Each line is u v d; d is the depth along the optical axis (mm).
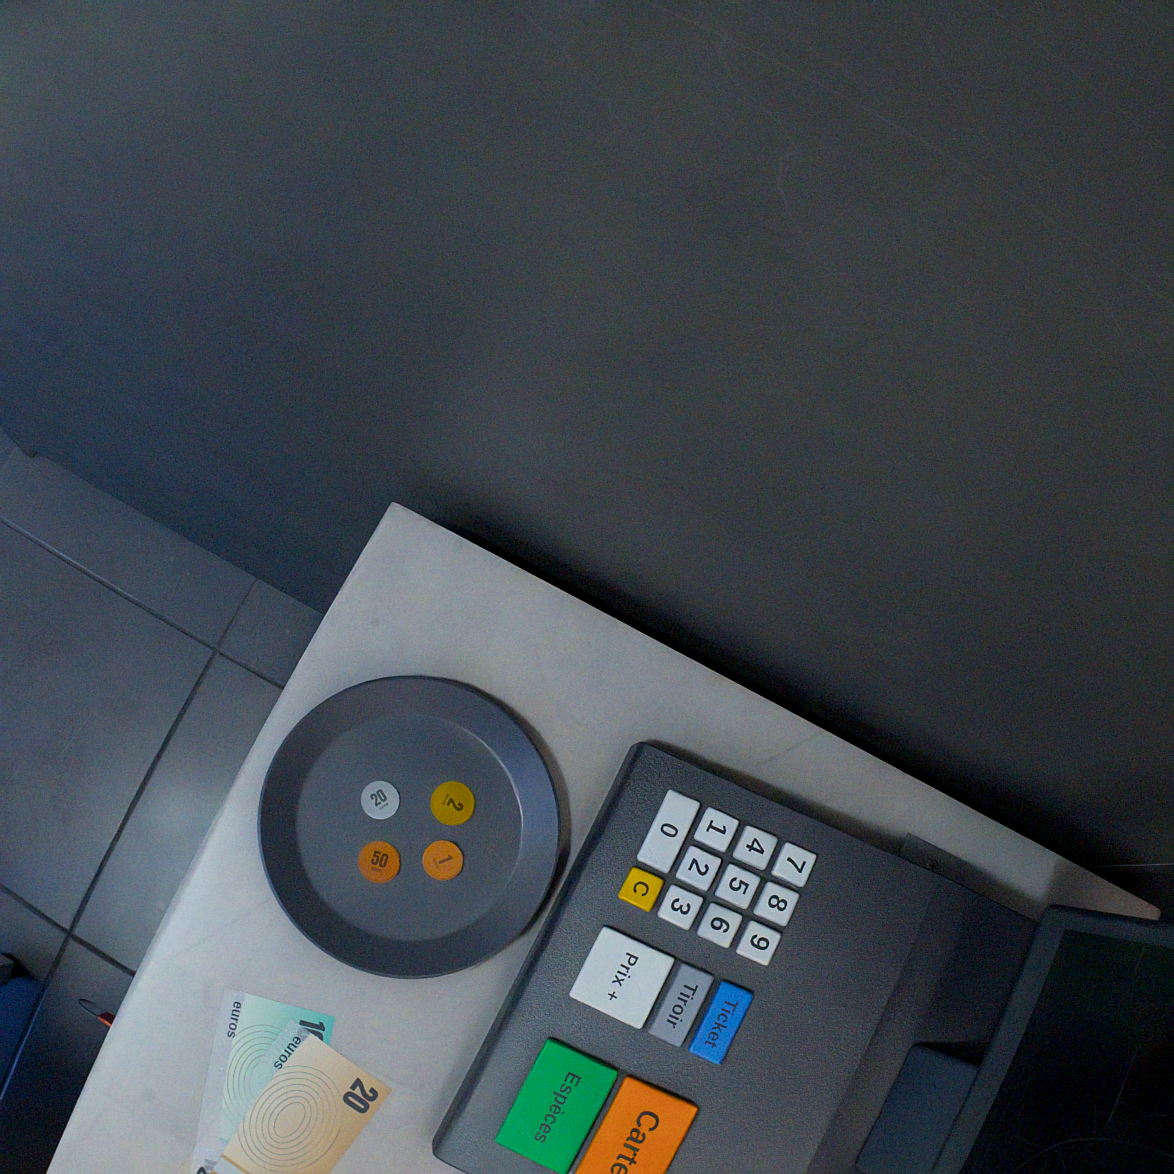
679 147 257
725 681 613
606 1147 484
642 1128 487
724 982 512
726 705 609
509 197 312
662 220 290
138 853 1211
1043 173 203
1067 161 196
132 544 1301
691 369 360
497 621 597
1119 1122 348
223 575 1314
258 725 1278
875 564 430
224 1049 513
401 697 566
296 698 566
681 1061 505
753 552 480
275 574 1151
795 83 216
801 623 533
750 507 438
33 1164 1075
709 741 602
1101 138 184
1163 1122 330
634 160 270
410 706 569
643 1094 493
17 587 1257
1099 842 626
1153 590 334
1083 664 414
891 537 401
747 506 439
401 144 308
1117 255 212
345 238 382
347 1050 525
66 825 1200
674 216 285
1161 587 329
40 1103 1101
